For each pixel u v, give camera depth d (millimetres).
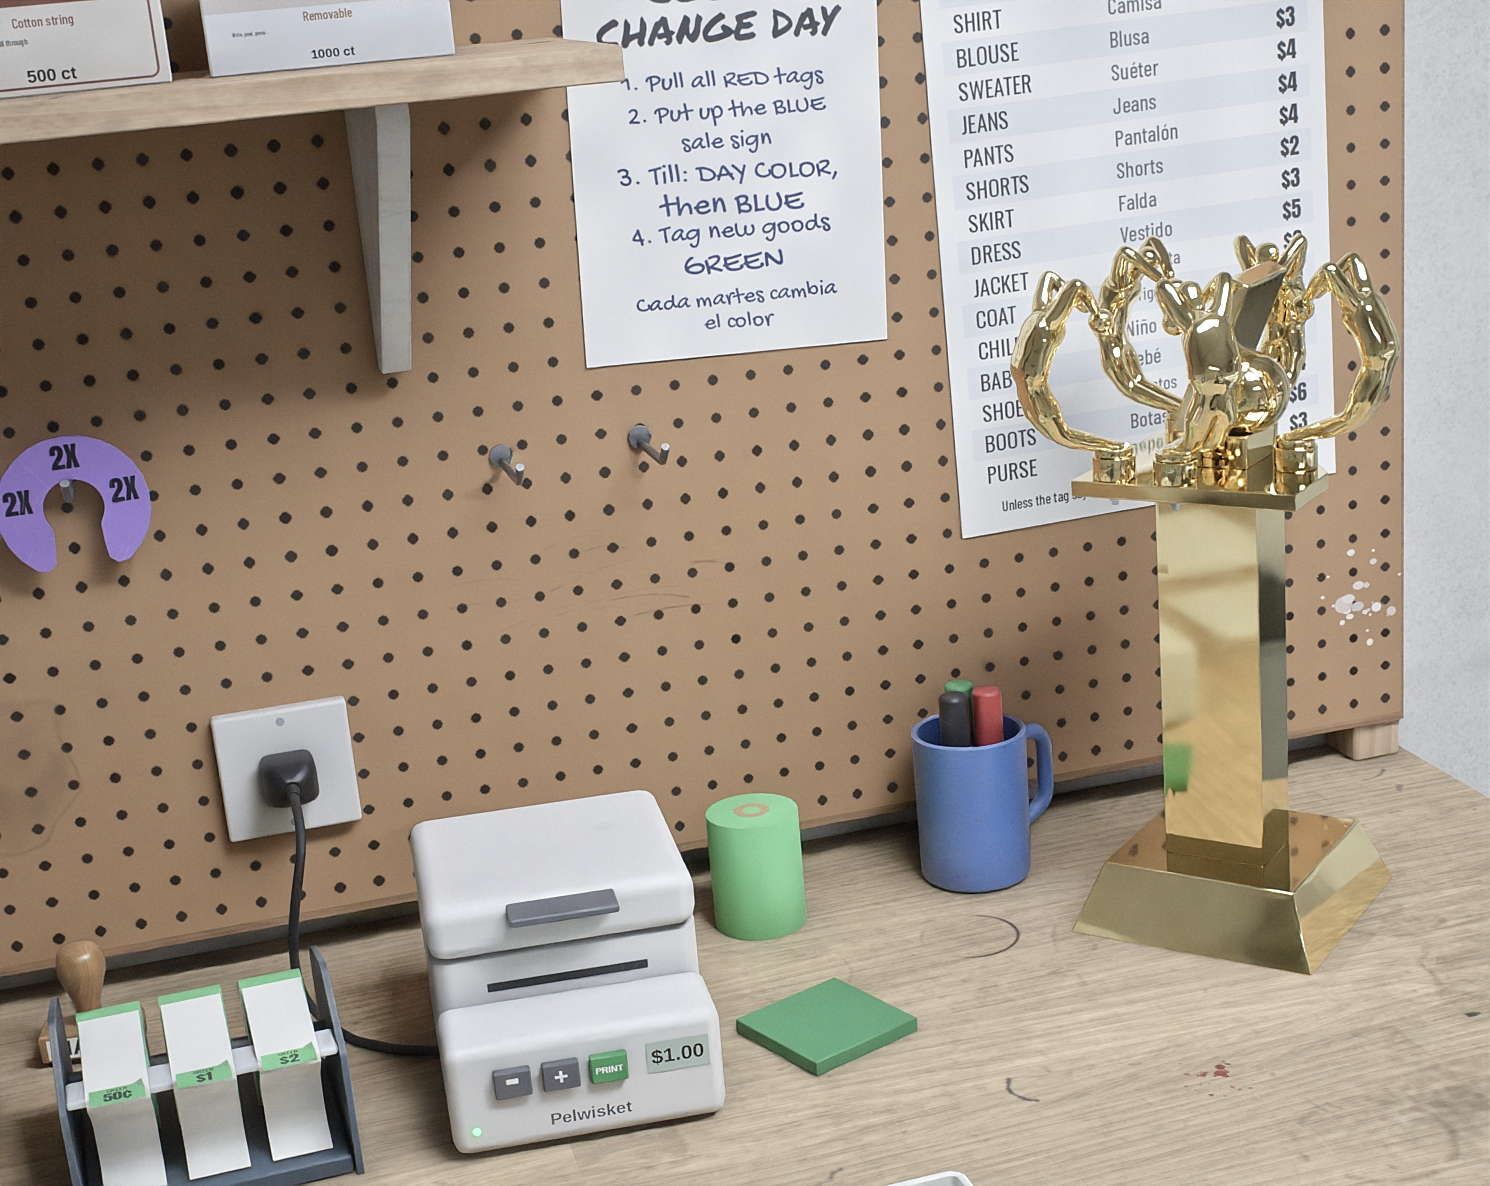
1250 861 1381
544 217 1378
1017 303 1473
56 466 1321
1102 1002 1320
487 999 1236
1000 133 1440
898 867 1533
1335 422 1282
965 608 1523
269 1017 1208
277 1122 1213
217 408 1356
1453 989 1300
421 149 1348
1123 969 1359
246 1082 1288
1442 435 1648
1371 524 1591
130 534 1342
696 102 1382
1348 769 1634
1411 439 1642
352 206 1346
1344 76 1496
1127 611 1557
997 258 1461
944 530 1504
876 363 1460
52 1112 1298
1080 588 1543
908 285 1452
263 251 1339
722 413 1441
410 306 1307
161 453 1354
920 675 1527
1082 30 1436
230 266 1336
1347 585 1599
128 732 1393
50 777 1387
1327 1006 1293
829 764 1527
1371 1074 1215
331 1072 1279
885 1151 1181
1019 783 1470
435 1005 1240
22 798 1386
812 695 1510
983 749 1447
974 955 1394
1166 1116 1191
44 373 1324
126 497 1336
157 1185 1182
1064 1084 1232
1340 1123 1170
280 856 1440
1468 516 1672
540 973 1238
